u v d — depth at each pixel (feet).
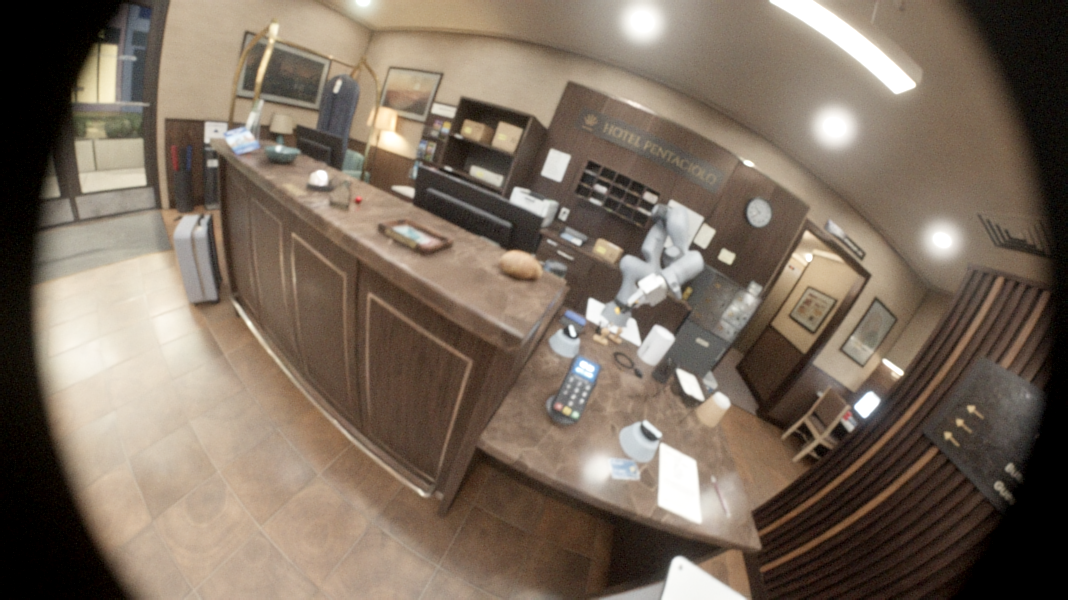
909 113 1.777
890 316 5.710
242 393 2.665
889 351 5.979
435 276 1.468
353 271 1.926
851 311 6.372
